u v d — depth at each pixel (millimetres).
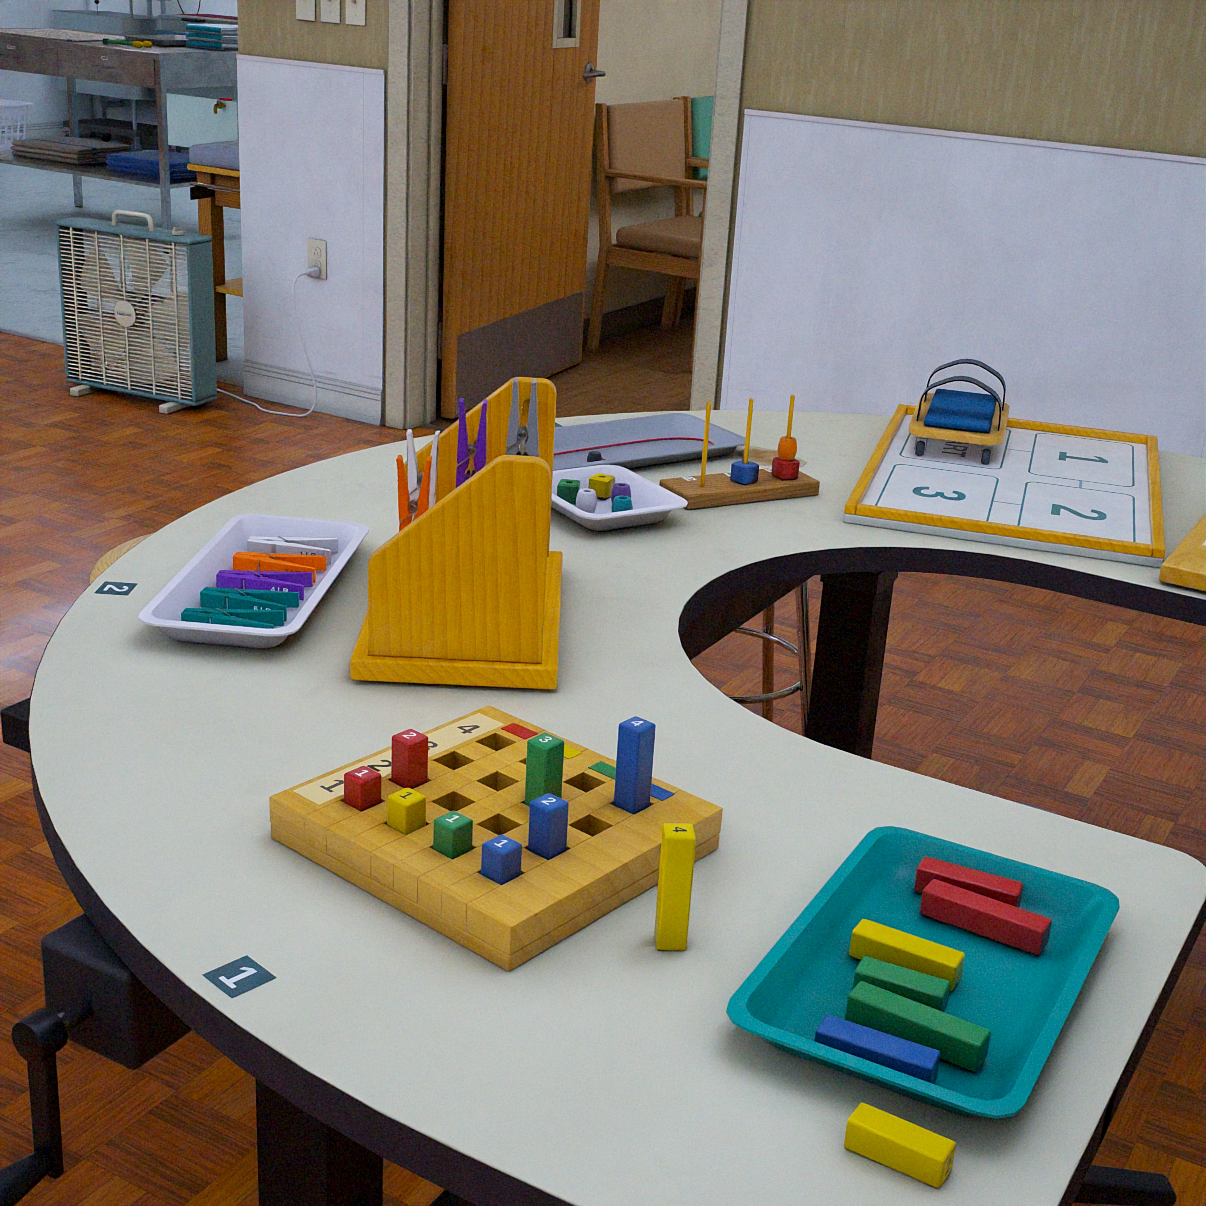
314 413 5090
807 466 2254
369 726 1436
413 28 4556
